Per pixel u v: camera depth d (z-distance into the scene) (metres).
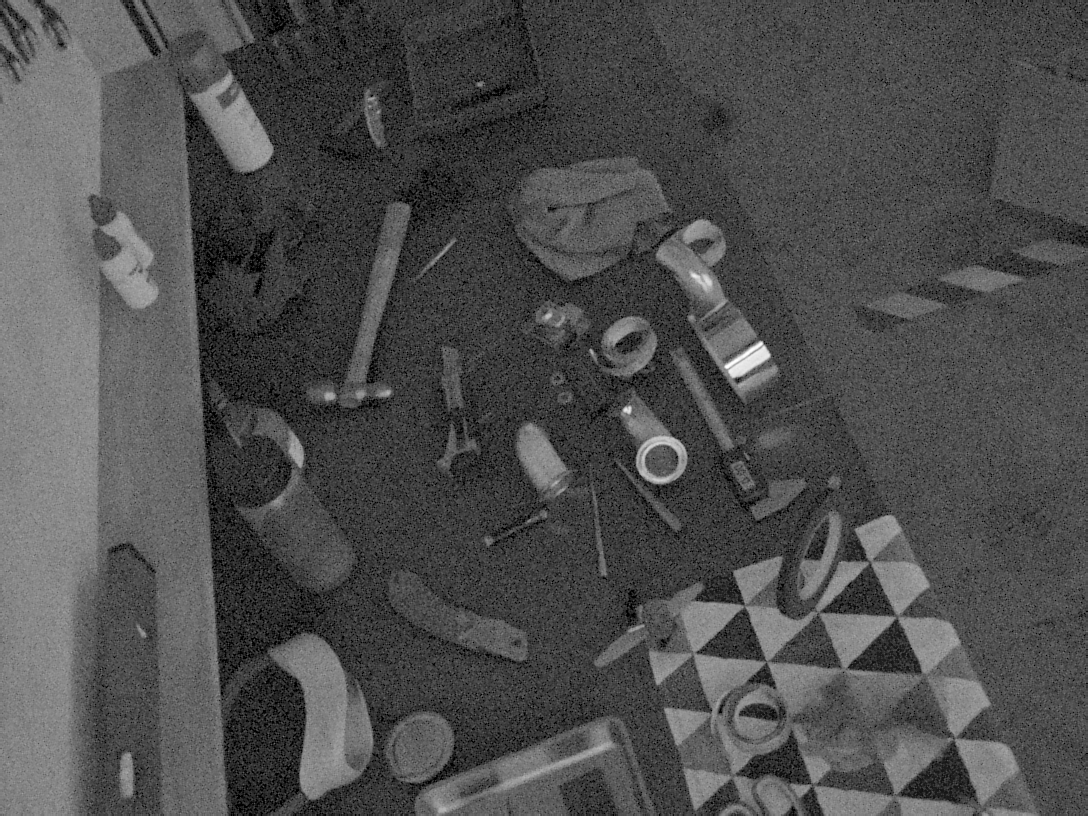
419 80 1.873
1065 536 2.129
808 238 2.659
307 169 1.834
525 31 1.883
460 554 1.376
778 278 2.617
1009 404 2.303
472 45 1.900
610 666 1.252
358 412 1.535
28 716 1.062
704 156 1.635
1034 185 2.510
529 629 1.300
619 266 1.562
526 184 1.645
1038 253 2.480
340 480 1.480
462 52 1.896
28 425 1.237
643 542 1.325
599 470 1.393
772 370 1.328
